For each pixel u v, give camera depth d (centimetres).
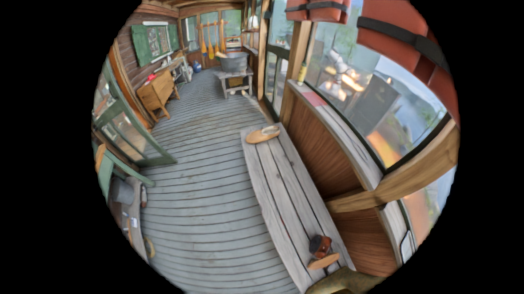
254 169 60.9
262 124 146.6
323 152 62.0
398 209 15.1
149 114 106.1
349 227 40.0
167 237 32.8
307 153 80.7
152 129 111.5
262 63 133.8
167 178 75.0
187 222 53.8
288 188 55.2
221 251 44.9
